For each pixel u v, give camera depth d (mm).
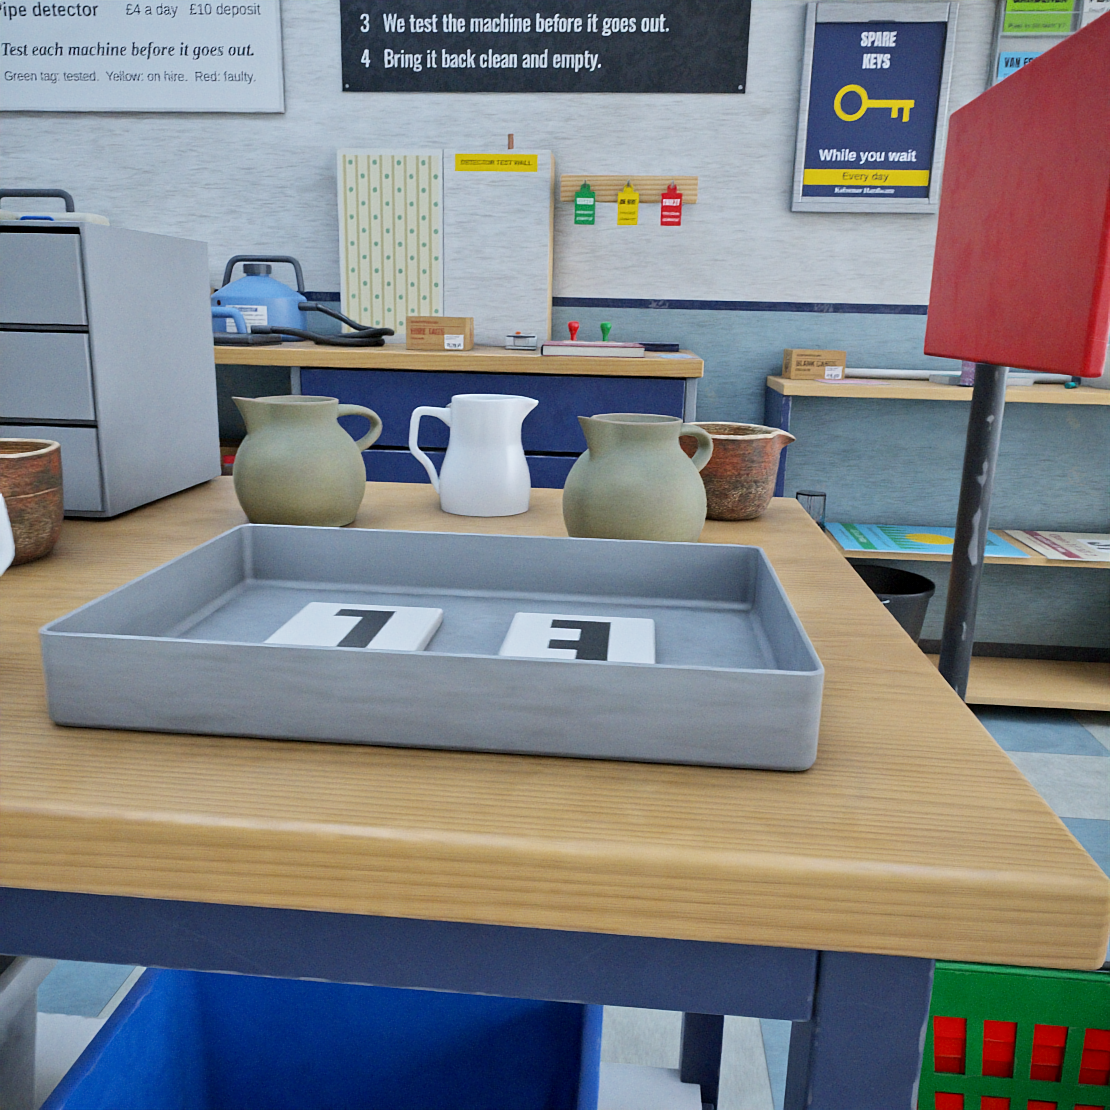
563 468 1996
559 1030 849
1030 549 2309
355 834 311
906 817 327
